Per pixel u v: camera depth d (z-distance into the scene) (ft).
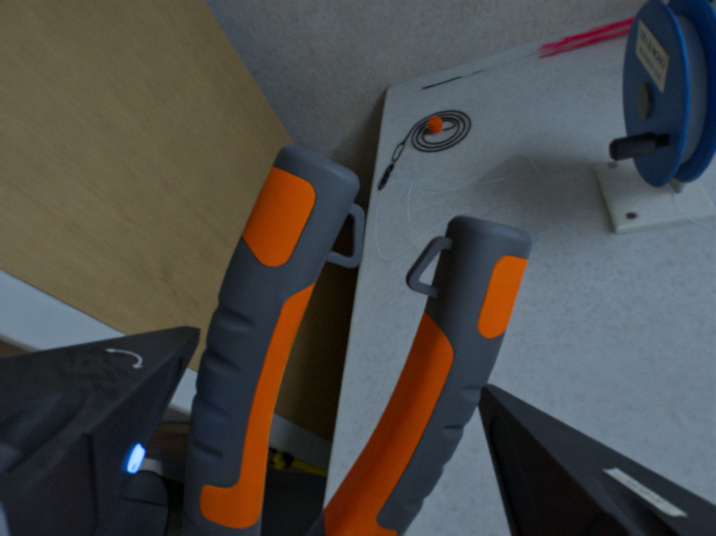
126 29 1.503
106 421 0.192
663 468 0.904
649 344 1.060
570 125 1.635
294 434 2.191
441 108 2.057
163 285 1.514
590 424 1.007
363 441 1.206
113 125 1.403
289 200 0.260
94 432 0.182
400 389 0.320
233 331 0.271
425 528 1.014
